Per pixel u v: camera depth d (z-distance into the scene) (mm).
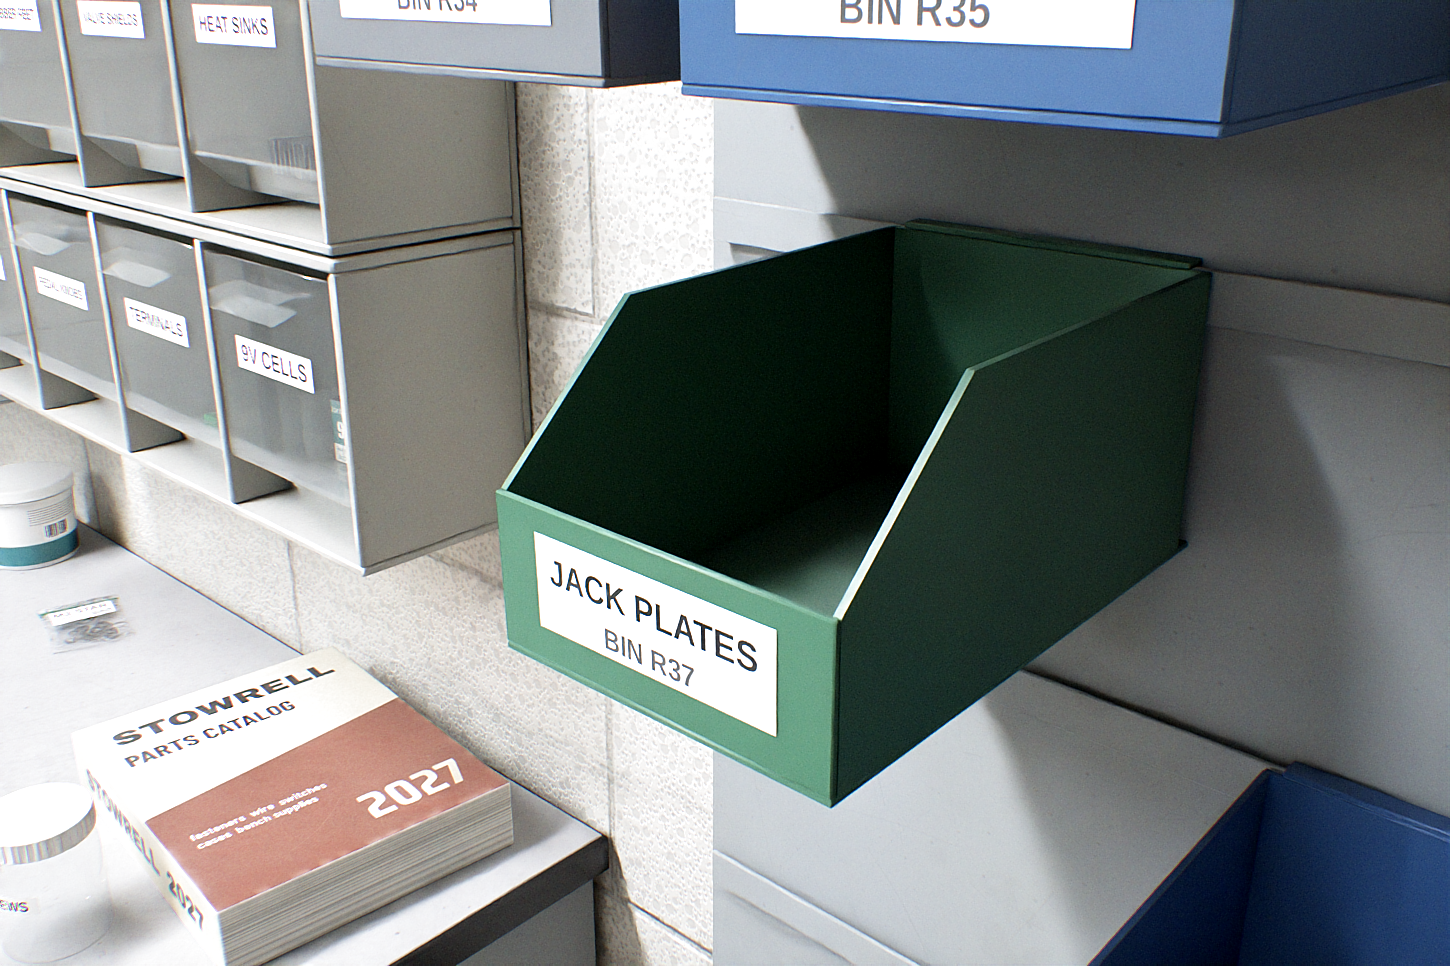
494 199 787
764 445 563
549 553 447
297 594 1142
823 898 772
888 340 615
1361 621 517
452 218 768
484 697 981
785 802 773
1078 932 651
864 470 626
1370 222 477
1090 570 488
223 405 851
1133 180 532
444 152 753
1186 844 597
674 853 872
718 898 840
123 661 1138
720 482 547
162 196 869
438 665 1014
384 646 1063
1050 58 282
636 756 873
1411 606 502
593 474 490
